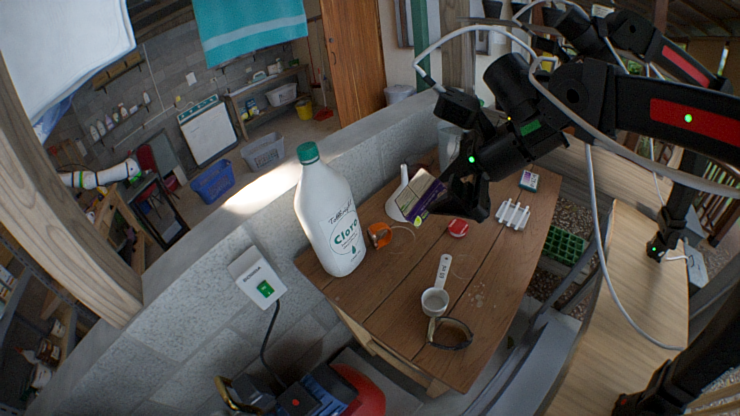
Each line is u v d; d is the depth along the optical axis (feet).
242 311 1.549
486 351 1.131
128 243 4.147
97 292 0.534
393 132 2.247
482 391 2.596
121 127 5.736
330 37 6.741
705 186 0.174
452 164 1.166
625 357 0.736
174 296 1.020
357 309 1.422
